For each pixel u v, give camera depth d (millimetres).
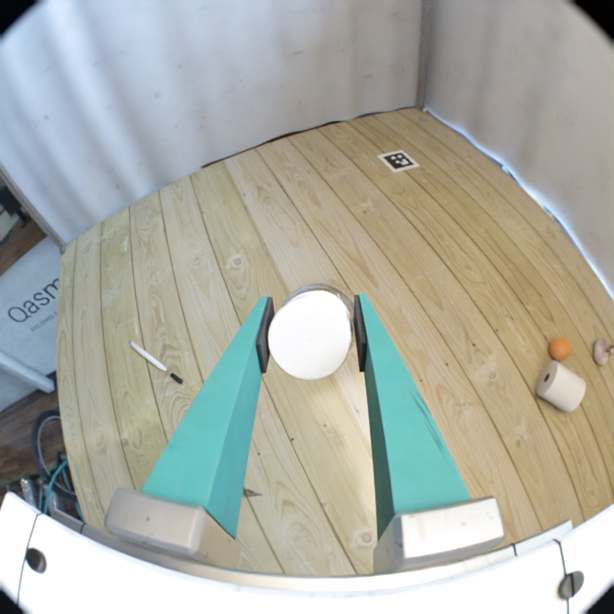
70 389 538
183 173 804
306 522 401
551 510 333
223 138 773
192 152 771
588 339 466
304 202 698
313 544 383
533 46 359
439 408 461
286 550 381
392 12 554
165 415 500
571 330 482
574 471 355
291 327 116
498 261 575
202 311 590
